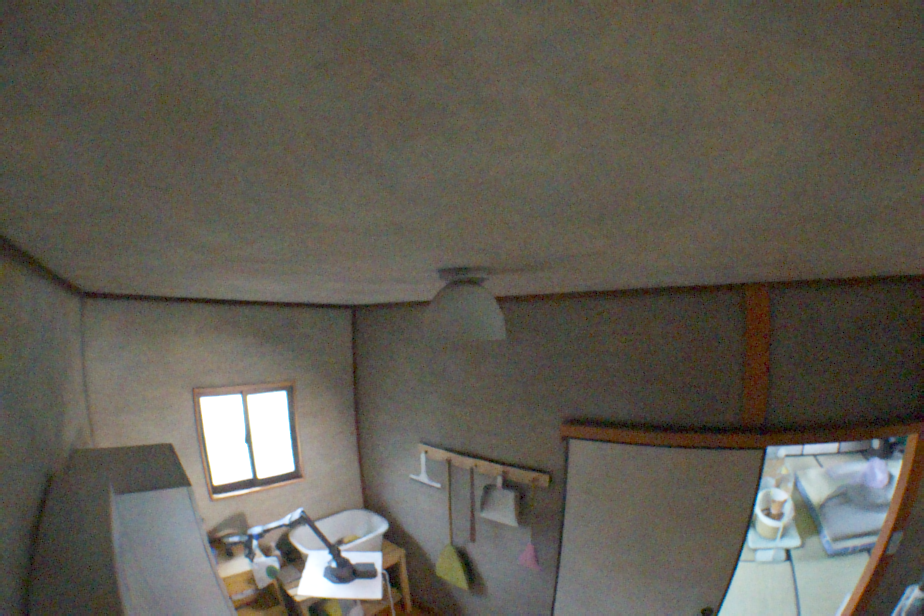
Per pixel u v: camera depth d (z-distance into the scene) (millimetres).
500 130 224
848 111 117
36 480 246
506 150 254
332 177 289
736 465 1090
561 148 248
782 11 76
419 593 2125
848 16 56
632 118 196
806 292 1006
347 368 2470
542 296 1684
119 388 1180
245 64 127
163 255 521
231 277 885
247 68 130
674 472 1242
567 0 107
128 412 1204
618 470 1386
